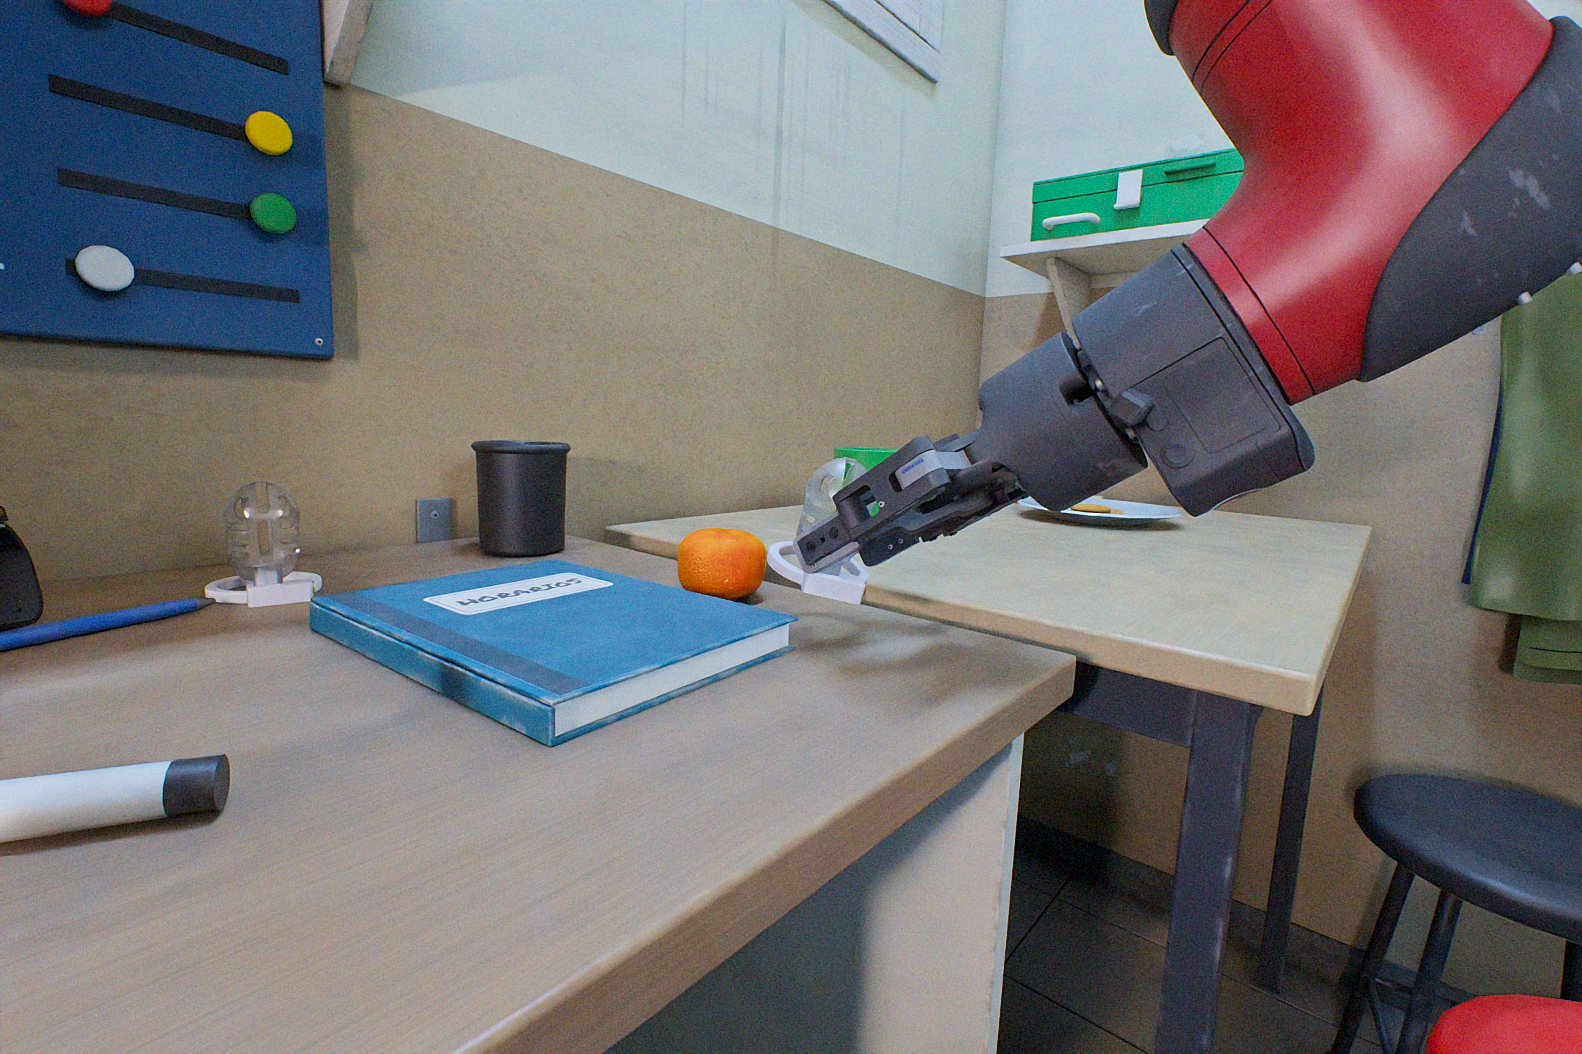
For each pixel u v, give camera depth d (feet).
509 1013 0.505
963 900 1.467
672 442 2.910
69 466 1.603
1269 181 0.901
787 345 3.370
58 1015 0.490
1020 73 4.552
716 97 2.876
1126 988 3.734
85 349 1.600
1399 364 0.898
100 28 1.524
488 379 2.303
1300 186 0.866
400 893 0.624
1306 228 0.856
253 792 0.774
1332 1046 3.278
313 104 1.823
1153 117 4.087
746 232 3.086
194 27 1.636
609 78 2.506
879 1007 1.630
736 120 2.970
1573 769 3.204
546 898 0.625
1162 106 4.053
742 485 3.249
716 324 3.017
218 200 1.699
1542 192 0.751
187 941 0.560
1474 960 3.468
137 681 1.059
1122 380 0.980
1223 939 1.520
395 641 1.129
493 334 2.299
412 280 2.097
